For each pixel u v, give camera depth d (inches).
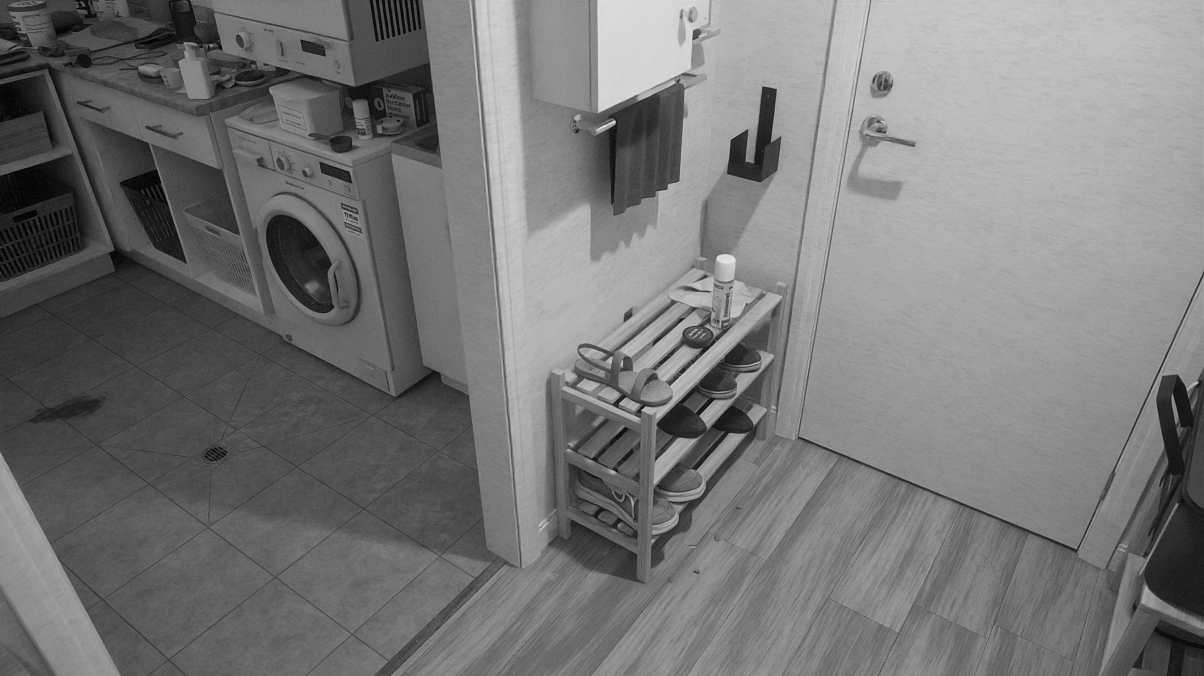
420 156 89.75
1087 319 75.80
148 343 121.34
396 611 81.88
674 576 85.21
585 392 77.45
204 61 100.97
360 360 110.04
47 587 43.56
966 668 76.18
